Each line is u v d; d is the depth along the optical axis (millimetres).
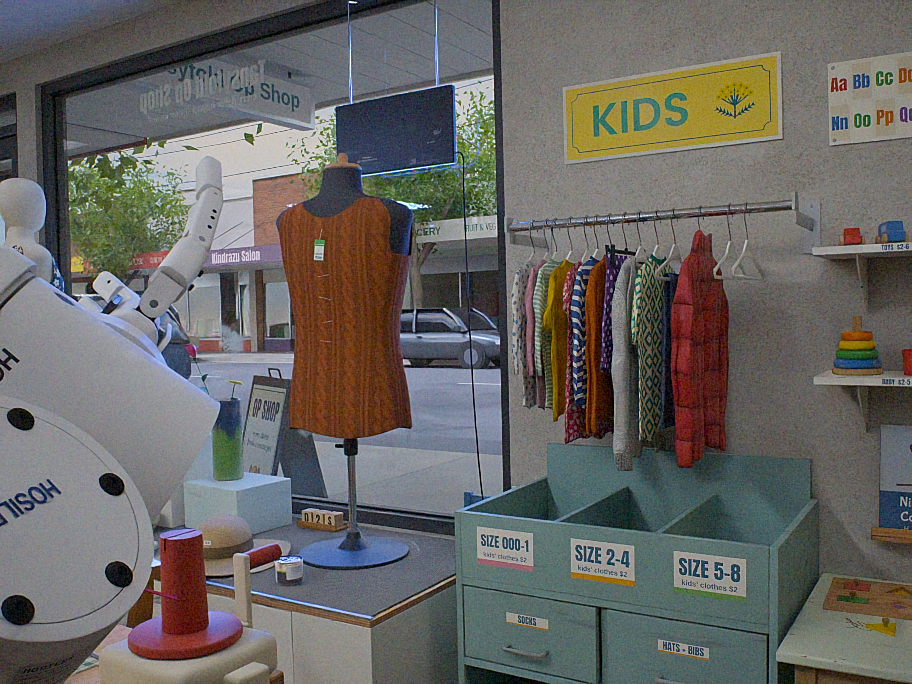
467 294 2586
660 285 2064
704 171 2225
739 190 2180
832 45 2044
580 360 2055
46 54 3730
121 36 3449
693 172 2241
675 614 1792
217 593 2266
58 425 241
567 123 2418
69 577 207
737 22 2161
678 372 1880
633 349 2024
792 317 2125
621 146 2336
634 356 2038
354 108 2774
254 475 2998
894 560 2023
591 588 1892
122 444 268
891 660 1542
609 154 2356
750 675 1712
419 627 2164
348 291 2390
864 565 2059
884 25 1980
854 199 2036
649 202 2308
